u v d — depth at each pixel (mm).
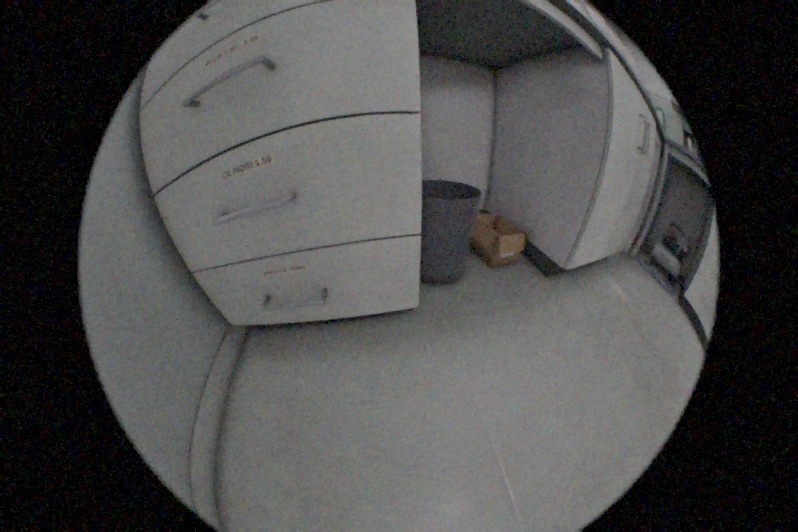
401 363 397
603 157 267
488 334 440
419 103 191
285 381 344
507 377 335
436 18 235
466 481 174
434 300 556
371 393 338
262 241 264
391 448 242
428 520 117
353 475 194
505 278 614
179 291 225
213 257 253
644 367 188
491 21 198
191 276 267
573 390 259
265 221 246
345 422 283
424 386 347
